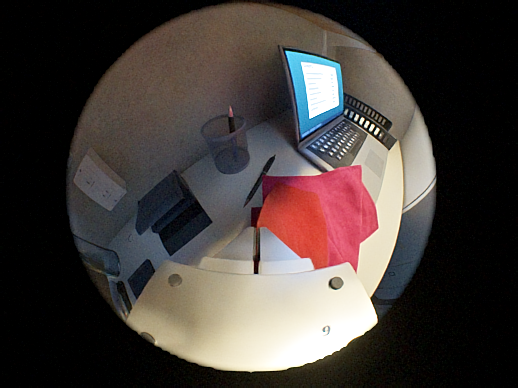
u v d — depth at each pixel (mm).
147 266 162
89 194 91
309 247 142
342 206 195
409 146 207
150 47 56
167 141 208
